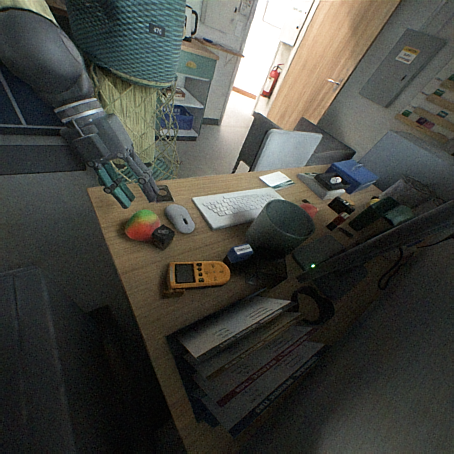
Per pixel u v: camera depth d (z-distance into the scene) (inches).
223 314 16.28
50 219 47.59
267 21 143.64
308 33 97.78
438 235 41.64
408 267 31.55
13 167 53.90
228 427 9.24
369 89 88.06
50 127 64.51
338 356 17.31
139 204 22.15
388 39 81.91
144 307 15.47
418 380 10.05
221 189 28.69
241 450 12.95
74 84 10.75
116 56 30.34
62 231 46.56
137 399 20.72
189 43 67.45
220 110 110.09
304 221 22.13
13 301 9.71
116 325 30.41
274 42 152.44
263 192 30.60
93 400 11.70
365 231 33.31
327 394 13.24
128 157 13.21
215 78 94.79
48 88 10.32
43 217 47.38
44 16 9.15
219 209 24.40
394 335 15.27
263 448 11.93
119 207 21.04
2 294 9.74
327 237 27.86
